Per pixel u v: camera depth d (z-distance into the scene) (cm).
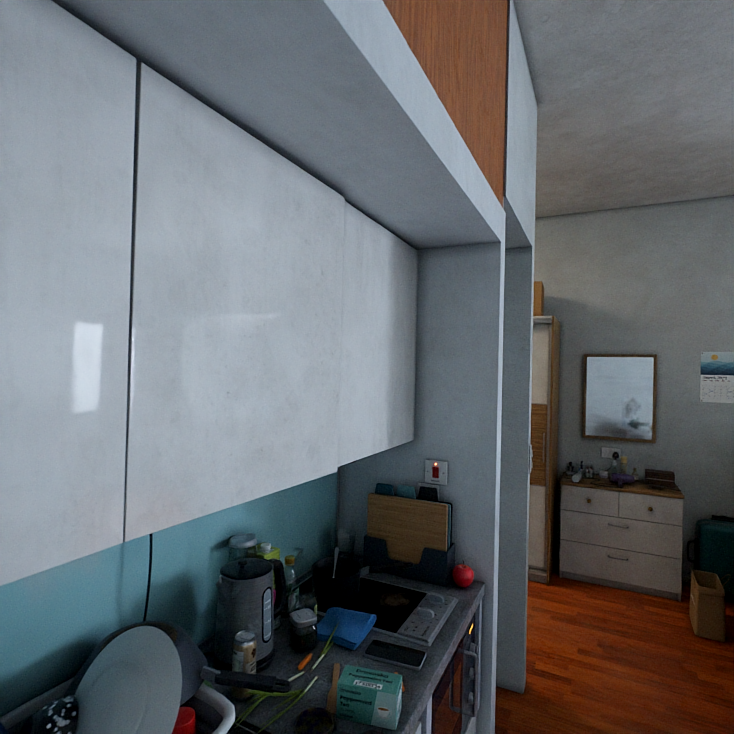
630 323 395.1
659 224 387.1
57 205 59.8
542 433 370.6
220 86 77.6
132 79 69.0
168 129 74.7
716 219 370.2
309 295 109.5
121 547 104.3
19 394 56.3
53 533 60.1
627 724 220.4
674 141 283.8
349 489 190.7
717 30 192.2
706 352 371.5
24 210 56.4
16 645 85.7
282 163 100.0
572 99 242.8
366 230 138.5
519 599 241.1
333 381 119.4
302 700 105.0
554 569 393.0
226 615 113.3
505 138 173.2
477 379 168.6
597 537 364.1
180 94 76.6
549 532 362.8
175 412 76.8
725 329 366.4
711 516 368.3
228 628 112.8
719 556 342.7
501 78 166.3
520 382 242.7
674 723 221.8
